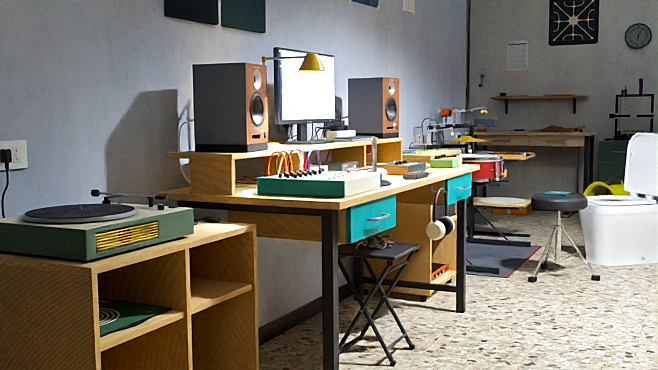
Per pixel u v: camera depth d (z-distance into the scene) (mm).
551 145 6637
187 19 2585
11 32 1939
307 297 3526
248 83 2388
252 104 2477
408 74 4660
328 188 2249
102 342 1701
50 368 1730
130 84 2358
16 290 1758
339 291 3824
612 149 6468
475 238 5452
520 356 2954
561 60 7013
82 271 1651
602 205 4599
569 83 7000
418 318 3510
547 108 7116
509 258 4879
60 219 1742
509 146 7321
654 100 6677
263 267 3147
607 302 3766
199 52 2681
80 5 2153
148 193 2457
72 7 2126
